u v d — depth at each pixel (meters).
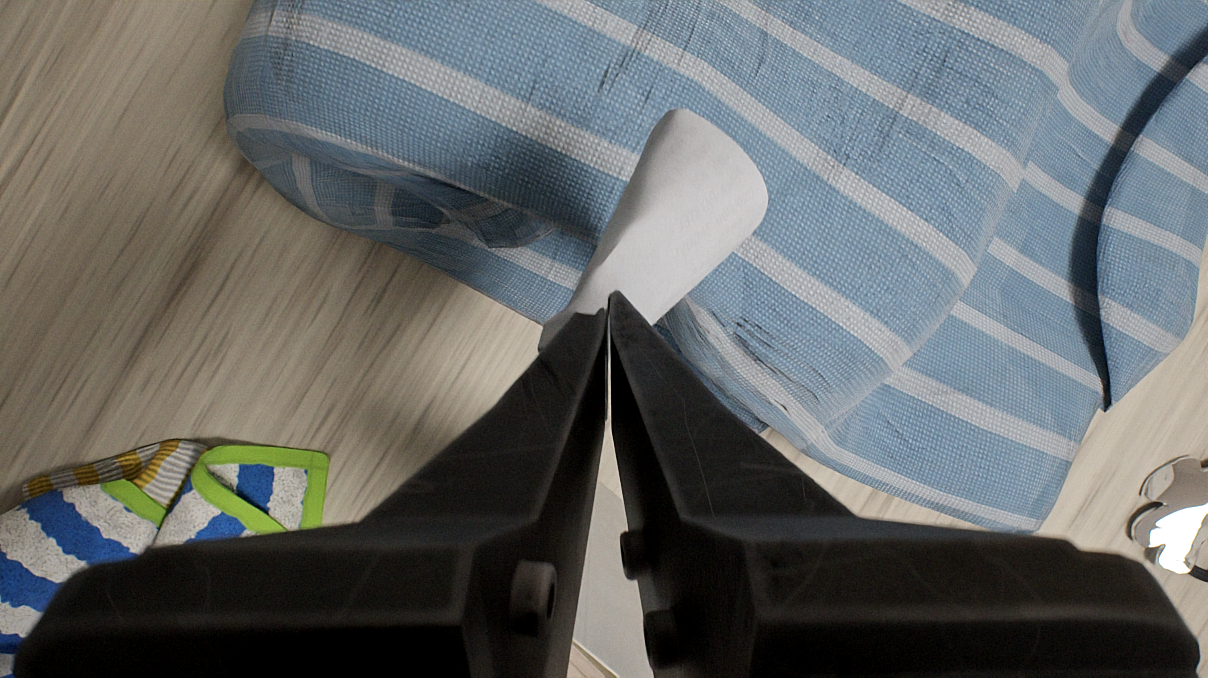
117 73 0.333
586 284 0.120
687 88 0.227
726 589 0.059
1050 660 0.051
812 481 0.079
